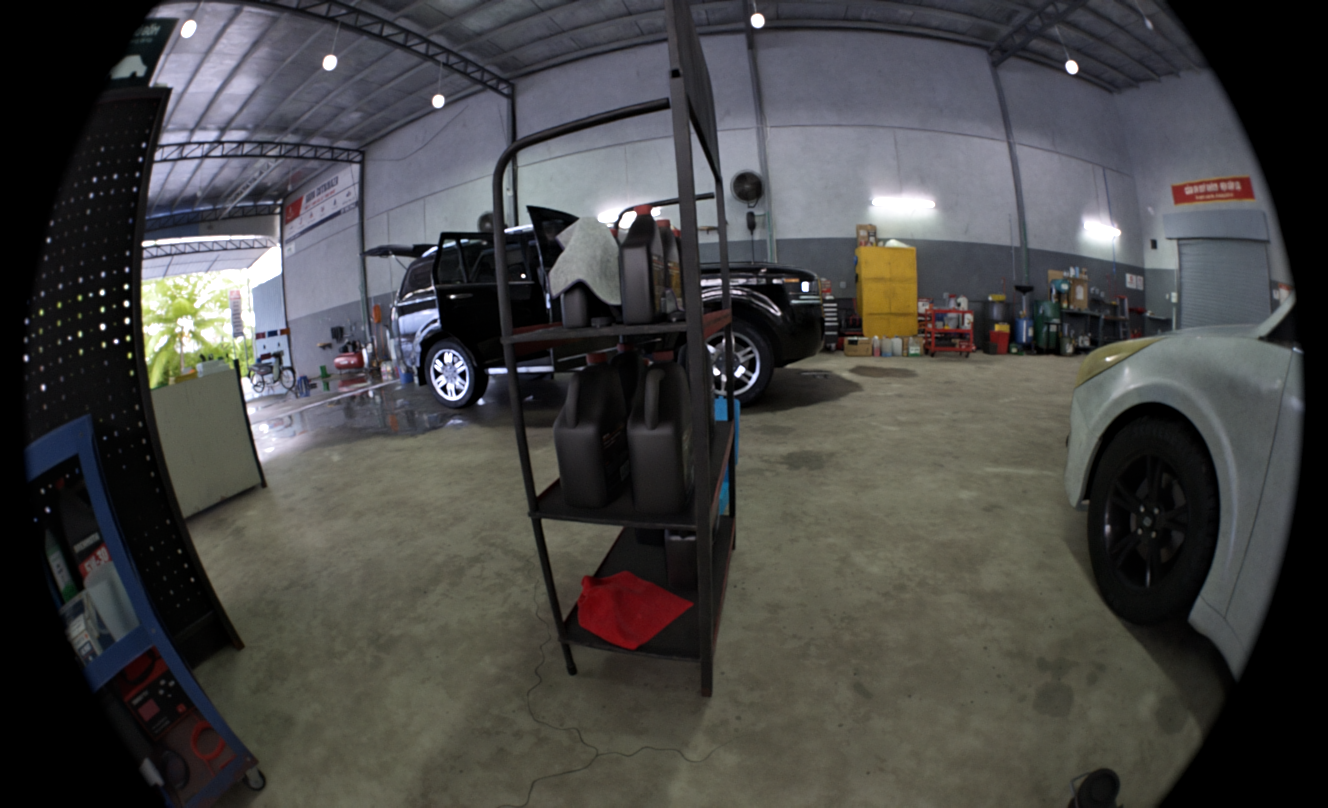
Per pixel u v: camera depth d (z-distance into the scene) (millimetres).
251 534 1466
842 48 5784
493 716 778
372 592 1209
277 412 4895
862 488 1858
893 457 2175
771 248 7031
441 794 535
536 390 4957
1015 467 1792
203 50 1729
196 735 292
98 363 366
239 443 1890
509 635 1074
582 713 809
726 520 1441
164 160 2953
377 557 1438
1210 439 378
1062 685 558
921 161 6042
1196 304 3292
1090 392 972
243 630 832
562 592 1288
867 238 6412
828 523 1594
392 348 9047
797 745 677
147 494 541
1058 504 1346
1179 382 512
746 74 6372
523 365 3918
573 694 868
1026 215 5686
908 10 4367
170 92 351
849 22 5316
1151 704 299
